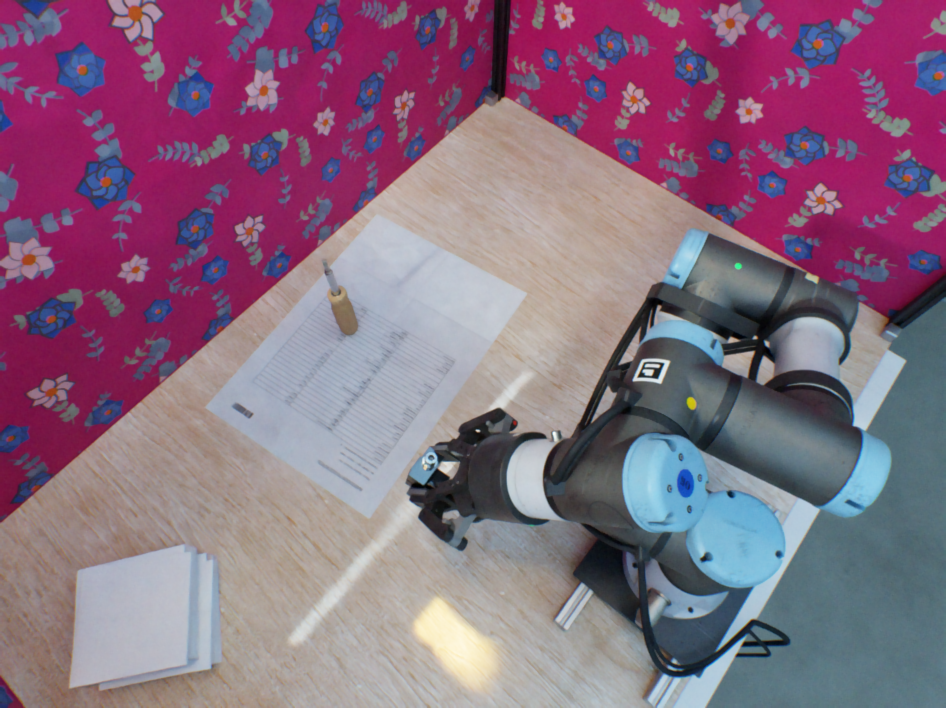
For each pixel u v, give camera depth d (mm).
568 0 910
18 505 811
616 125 1021
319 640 742
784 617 1469
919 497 1595
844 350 540
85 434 831
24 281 629
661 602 686
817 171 843
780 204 920
